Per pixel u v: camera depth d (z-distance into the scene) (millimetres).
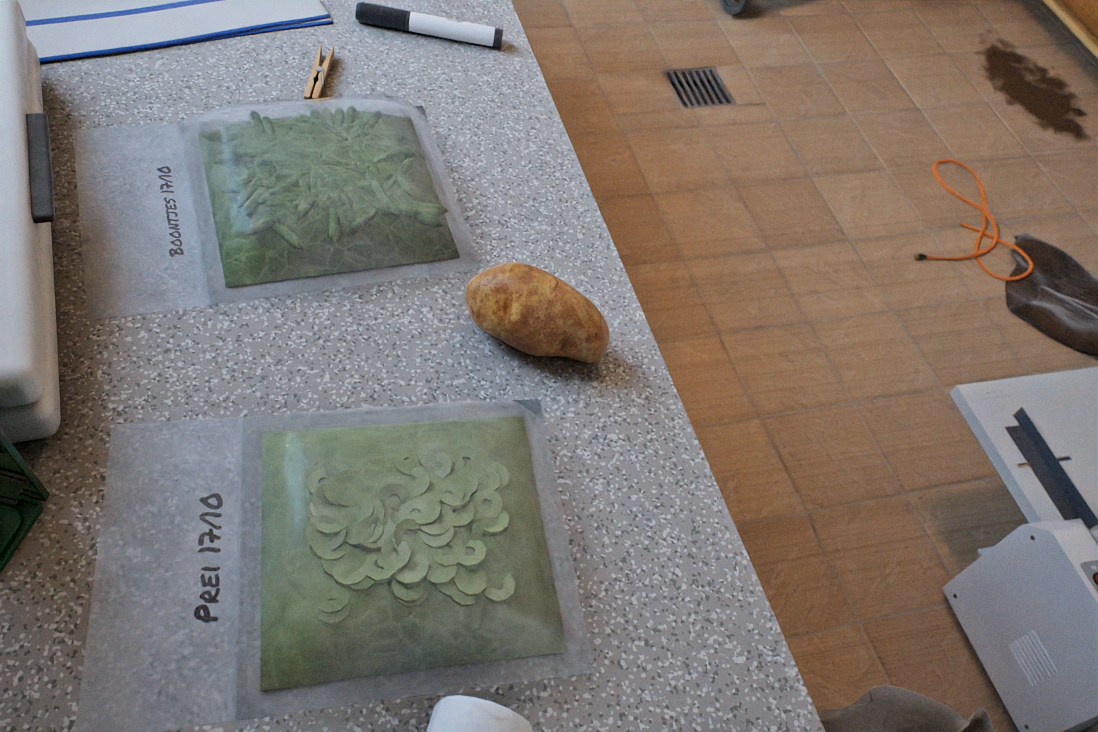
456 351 671
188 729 502
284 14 862
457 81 849
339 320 673
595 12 2518
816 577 1623
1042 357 2005
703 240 2070
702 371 1852
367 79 832
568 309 644
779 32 2584
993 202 2284
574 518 607
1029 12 2810
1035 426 1560
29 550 546
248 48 832
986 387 1630
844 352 1936
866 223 2178
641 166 2185
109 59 797
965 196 2283
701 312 1944
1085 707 1376
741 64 2474
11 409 555
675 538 609
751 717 549
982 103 2516
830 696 1504
